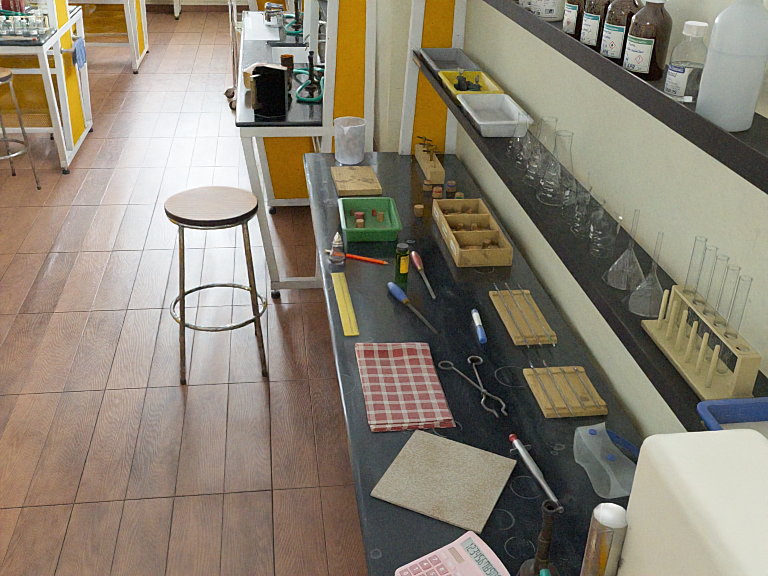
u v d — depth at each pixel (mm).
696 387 1123
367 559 1301
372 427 1581
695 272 1413
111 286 3750
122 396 3012
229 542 2400
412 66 2871
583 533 1359
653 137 1548
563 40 1465
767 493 263
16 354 3233
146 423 2877
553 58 2063
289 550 2380
